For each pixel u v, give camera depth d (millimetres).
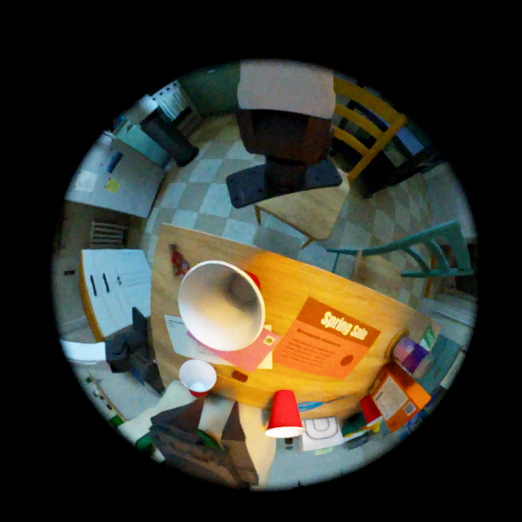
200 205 939
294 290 200
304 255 922
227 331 125
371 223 840
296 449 536
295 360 213
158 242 212
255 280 152
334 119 557
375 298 190
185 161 875
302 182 163
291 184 161
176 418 54
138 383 727
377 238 848
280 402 187
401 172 303
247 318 144
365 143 555
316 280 196
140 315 228
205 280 125
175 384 236
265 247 938
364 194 813
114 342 138
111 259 598
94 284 353
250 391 234
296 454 453
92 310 289
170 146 575
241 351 214
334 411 231
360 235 864
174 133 475
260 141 70
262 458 82
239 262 203
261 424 188
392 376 150
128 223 1009
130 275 761
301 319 203
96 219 512
